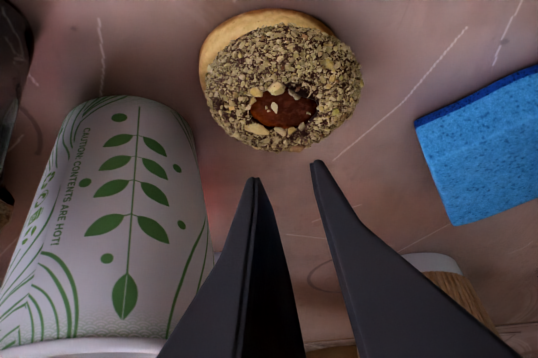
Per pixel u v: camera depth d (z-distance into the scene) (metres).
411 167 0.263
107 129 0.188
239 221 0.109
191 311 0.090
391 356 0.071
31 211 0.174
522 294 0.422
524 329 0.498
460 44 0.201
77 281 0.142
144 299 0.142
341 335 0.453
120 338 0.130
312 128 0.188
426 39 0.198
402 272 0.083
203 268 0.167
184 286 0.153
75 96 0.201
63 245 0.151
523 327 0.492
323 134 0.191
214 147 0.234
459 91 0.222
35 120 0.209
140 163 0.179
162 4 0.173
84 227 0.155
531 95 0.205
